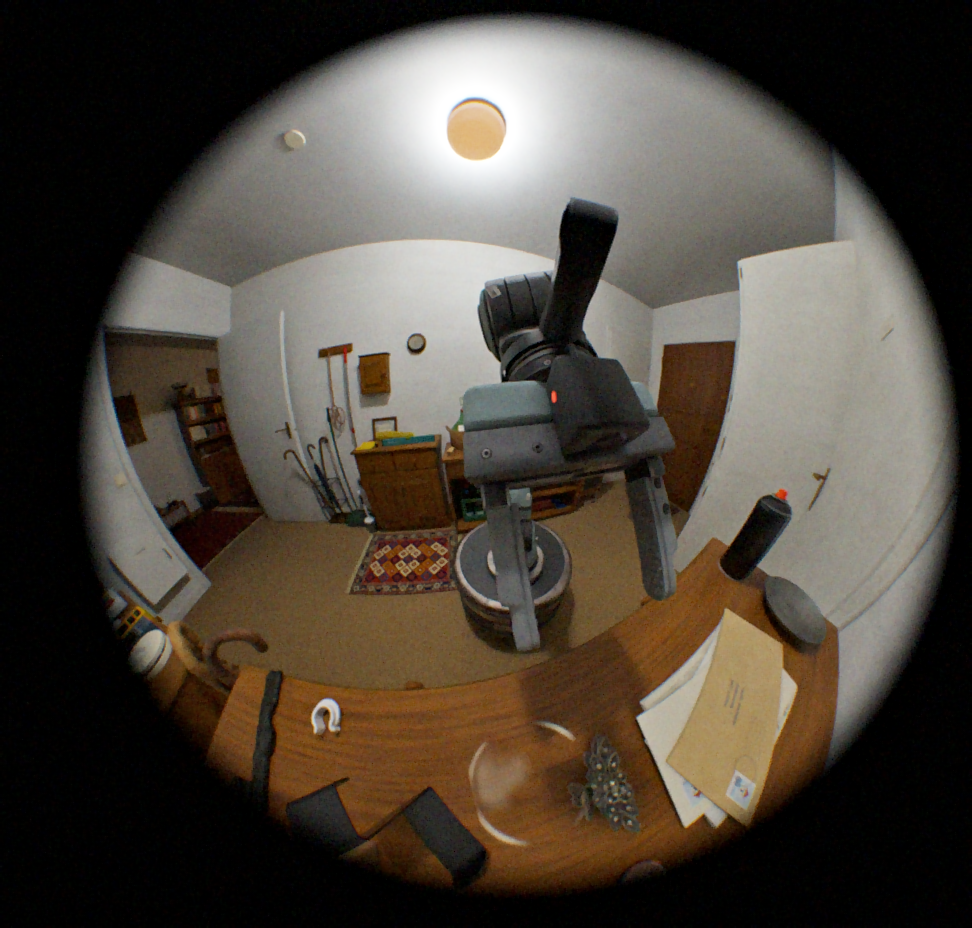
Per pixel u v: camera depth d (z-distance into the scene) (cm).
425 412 137.1
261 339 48.9
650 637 13.1
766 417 44.2
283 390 72.7
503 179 37.7
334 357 92.8
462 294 109.9
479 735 5.4
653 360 186.6
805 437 26.3
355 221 40.6
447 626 69.7
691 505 154.7
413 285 94.4
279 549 72.5
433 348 120.6
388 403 123.7
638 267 98.6
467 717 6.8
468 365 134.7
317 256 50.0
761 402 45.6
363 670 35.9
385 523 125.1
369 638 51.3
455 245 89.0
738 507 60.0
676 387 163.1
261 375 58.6
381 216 45.5
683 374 150.7
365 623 57.8
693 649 9.7
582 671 11.1
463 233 80.0
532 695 9.2
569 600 88.6
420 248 81.7
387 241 69.2
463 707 7.6
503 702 8.5
